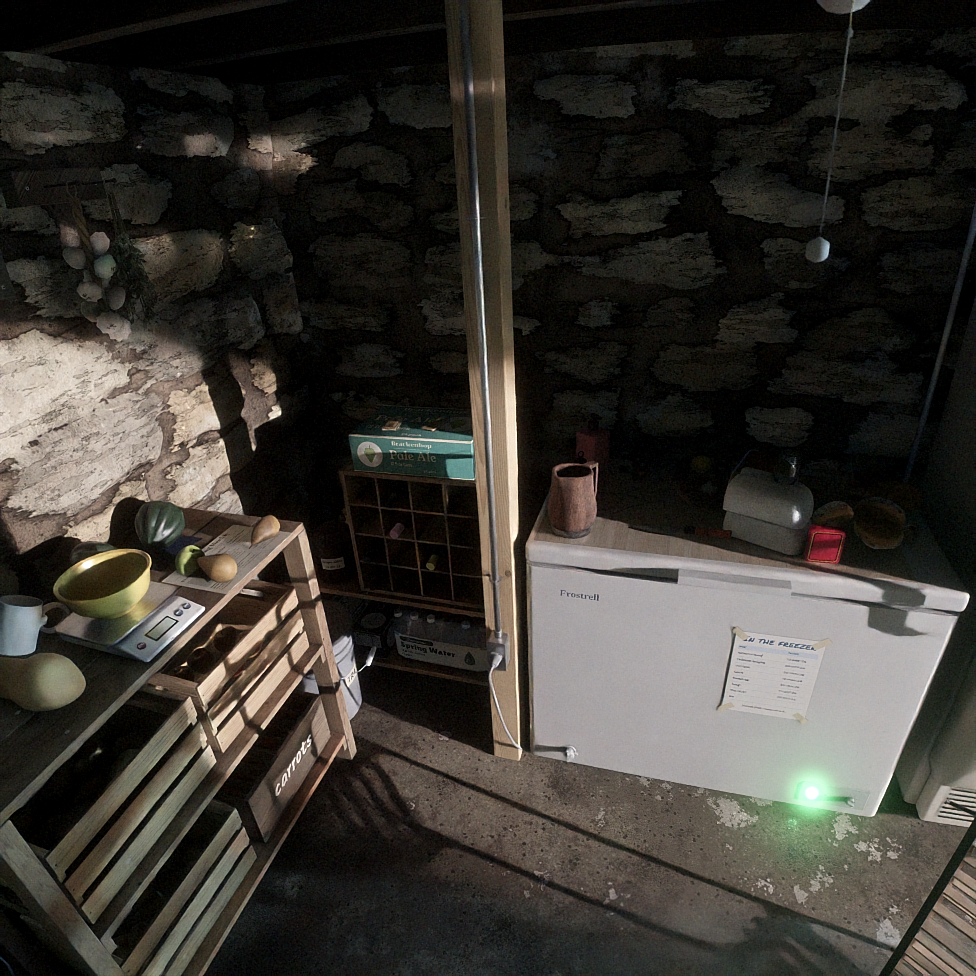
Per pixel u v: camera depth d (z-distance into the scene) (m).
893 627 1.419
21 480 1.317
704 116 1.654
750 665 1.584
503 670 1.771
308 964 1.488
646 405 2.090
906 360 1.798
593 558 1.564
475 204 1.219
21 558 1.349
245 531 1.614
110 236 1.491
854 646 1.473
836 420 1.934
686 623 1.582
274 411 2.207
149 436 1.654
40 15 1.156
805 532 1.504
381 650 2.319
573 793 1.898
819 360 1.856
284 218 2.153
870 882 1.585
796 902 1.557
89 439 1.471
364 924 1.573
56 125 1.306
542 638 1.745
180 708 1.312
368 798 1.915
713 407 2.040
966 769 1.508
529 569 1.647
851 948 1.445
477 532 2.045
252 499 2.108
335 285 2.212
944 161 1.546
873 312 1.750
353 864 1.723
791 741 1.665
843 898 1.555
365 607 2.423
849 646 1.477
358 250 2.114
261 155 2.001
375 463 1.928
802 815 1.778
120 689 1.118
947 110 1.494
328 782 1.973
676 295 1.909
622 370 2.073
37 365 1.327
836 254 1.716
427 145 1.897
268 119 1.982
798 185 1.669
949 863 0.844
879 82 1.498
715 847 1.712
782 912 1.538
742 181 1.695
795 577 1.431
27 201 1.211
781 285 1.791
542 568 1.631
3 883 1.158
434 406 2.343
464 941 1.527
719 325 1.906
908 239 1.650
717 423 2.063
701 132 1.680
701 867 1.663
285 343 2.255
